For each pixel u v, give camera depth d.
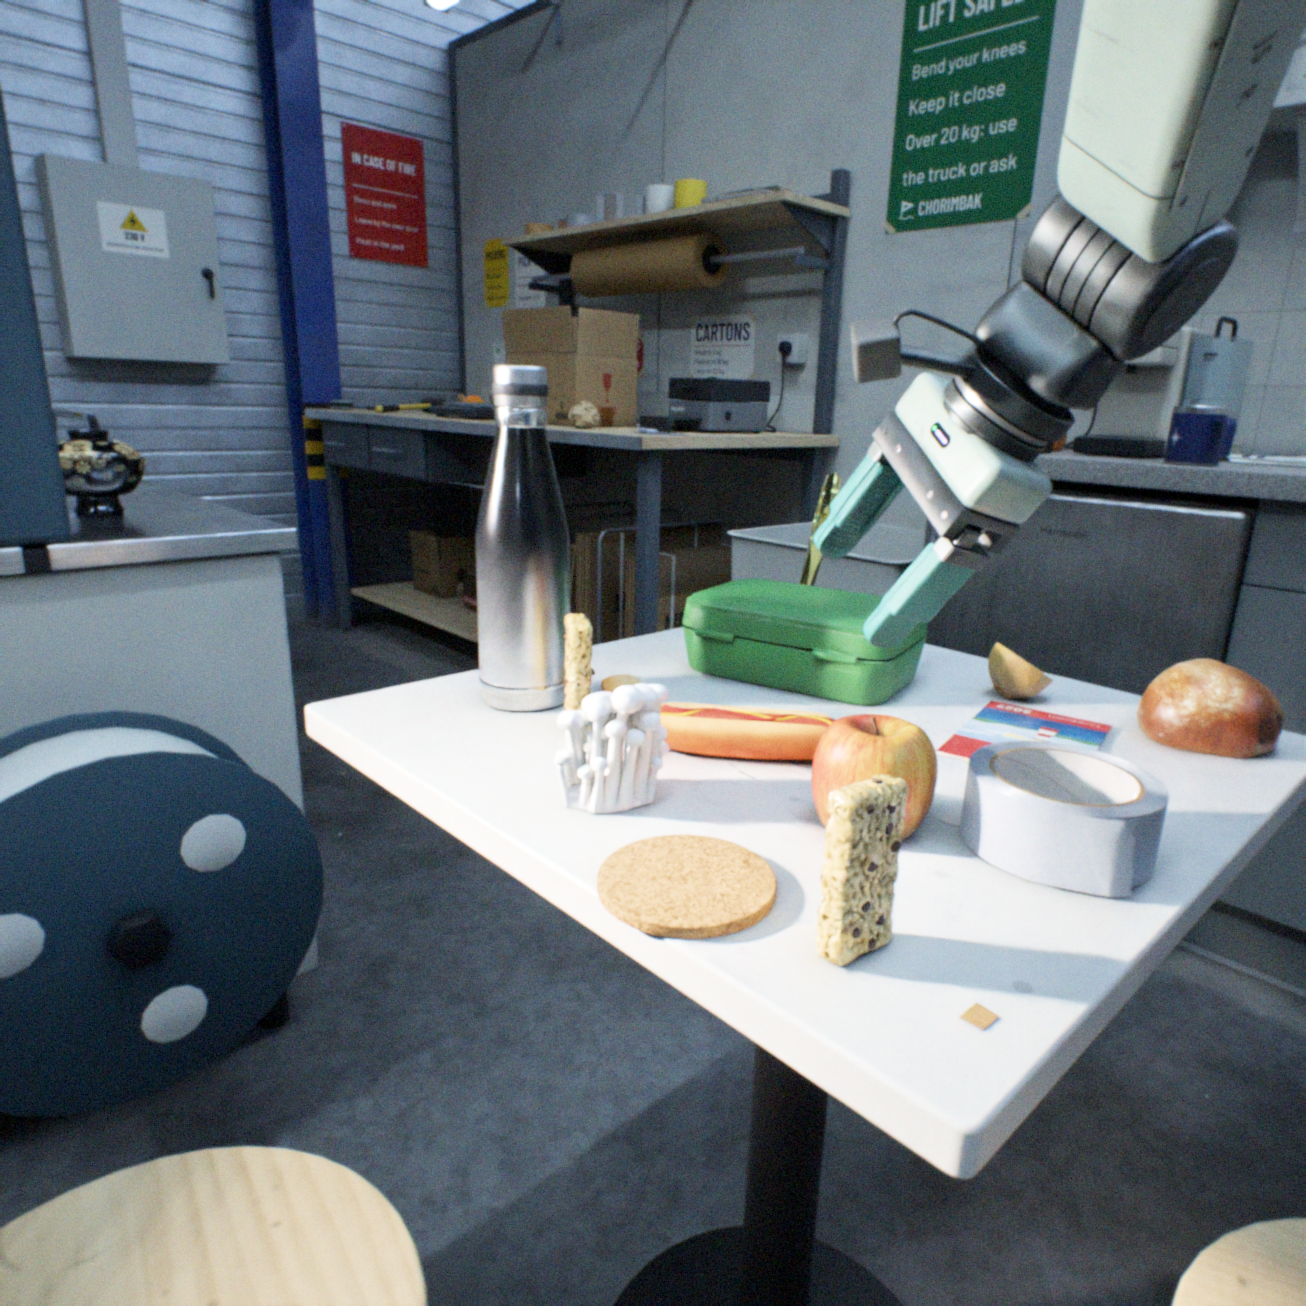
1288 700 1.487
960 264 2.349
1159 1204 1.170
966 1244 1.104
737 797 0.588
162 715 1.114
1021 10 2.132
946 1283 1.054
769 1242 0.839
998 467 0.460
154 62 3.091
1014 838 0.496
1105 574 1.625
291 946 1.124
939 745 0.691
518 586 0.697
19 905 0.904
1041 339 0.445
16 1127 1.224
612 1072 1.363
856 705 0.776
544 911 1.780
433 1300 1.012
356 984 1.542
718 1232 1.098
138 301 3.090
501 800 0.571
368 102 3.610
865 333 0.447
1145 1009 1.554
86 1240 0.561
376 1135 1.233
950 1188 1.183
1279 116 1.707
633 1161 1.206
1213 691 0.688
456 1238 1.087
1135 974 0.432
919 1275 1.063
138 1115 1.251
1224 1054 1.451
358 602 4.048
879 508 0.575
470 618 3.312
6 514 1.005
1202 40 0.296
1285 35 0.312
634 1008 1.508
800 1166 0.812
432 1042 1.412
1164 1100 1.349
